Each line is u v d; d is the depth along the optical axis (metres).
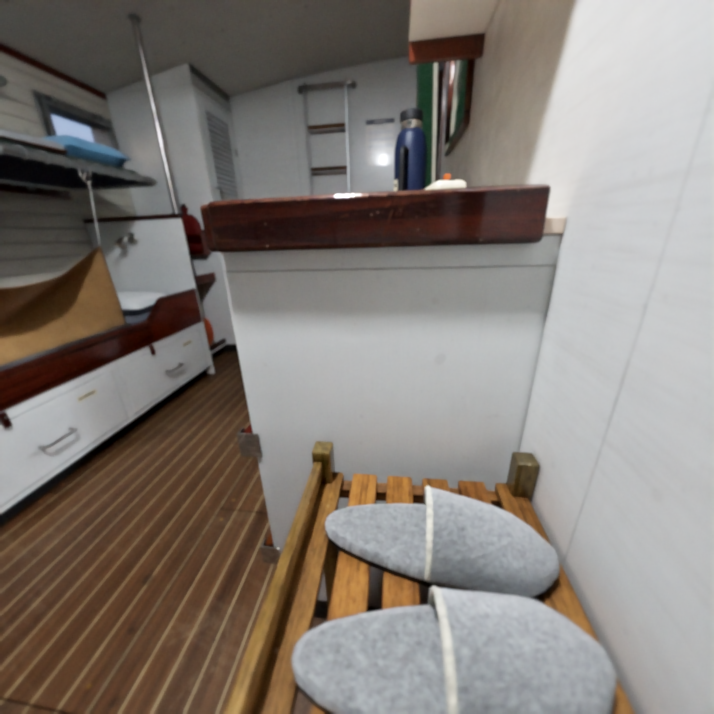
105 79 1.826
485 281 0.408
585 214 0.330
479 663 0.223
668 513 0.224
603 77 0.302
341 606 0.320
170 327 1.702
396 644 0.272
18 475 1.015
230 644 0.692
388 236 0.381
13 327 1.067
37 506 1.080
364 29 1.775
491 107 0.667
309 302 0.450
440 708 0.233
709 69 0.198
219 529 0.973
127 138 2.032
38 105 1.580
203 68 1.917
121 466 1.265
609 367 0.290
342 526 0.386
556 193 0.391
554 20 0.399
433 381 0.471
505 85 0.581
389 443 0.523
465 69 0.889
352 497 0.454
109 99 1.960
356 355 0.471
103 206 1.964
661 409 0.232
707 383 0.198
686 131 0.214
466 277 0.409
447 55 0.744
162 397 1.656
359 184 2.396
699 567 0.200
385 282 0.425
